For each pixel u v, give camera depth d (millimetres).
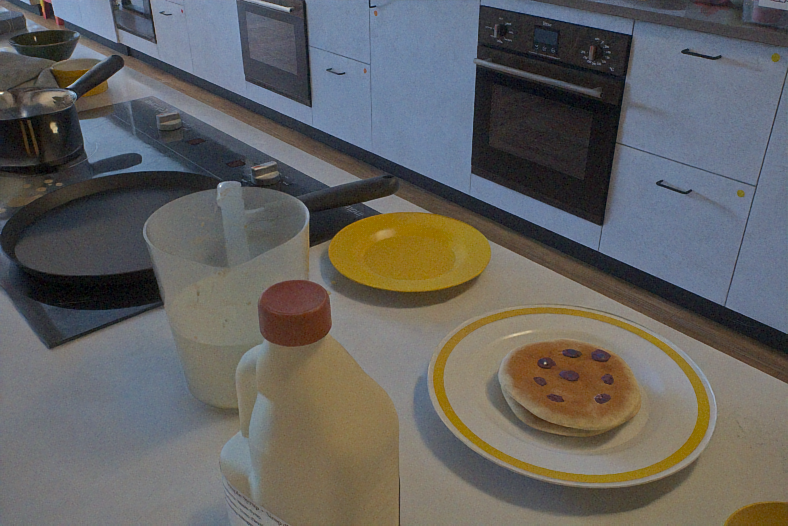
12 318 692
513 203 2764
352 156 3560
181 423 567
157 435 556
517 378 569
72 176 970
